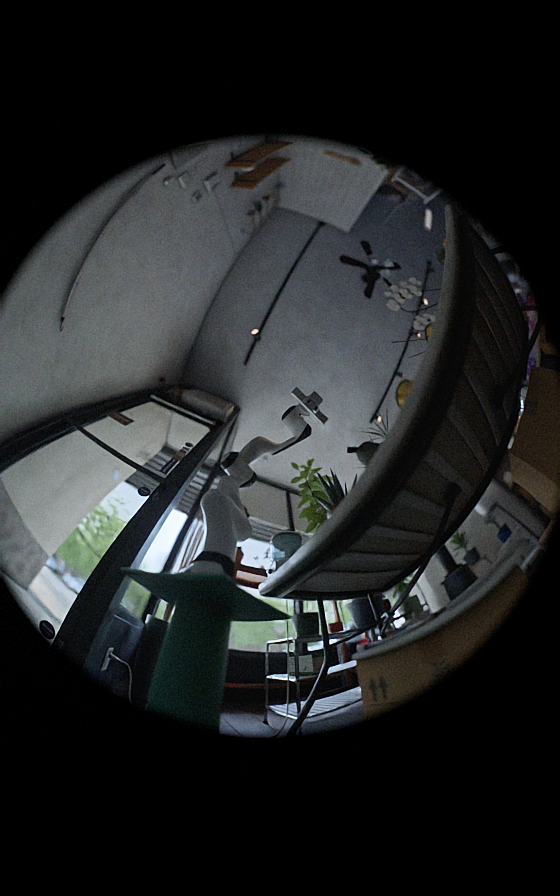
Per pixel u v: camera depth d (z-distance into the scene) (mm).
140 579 259
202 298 1721
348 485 3009
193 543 1009
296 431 903
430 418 268
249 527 617
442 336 213
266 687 227
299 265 1782
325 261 1728
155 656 239
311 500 1257
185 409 1709
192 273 1231
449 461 328
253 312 2072
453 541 980
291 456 2805
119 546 408
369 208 1061
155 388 1805
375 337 2125
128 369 1200
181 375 2336
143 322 1078
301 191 829
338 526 367
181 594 261
